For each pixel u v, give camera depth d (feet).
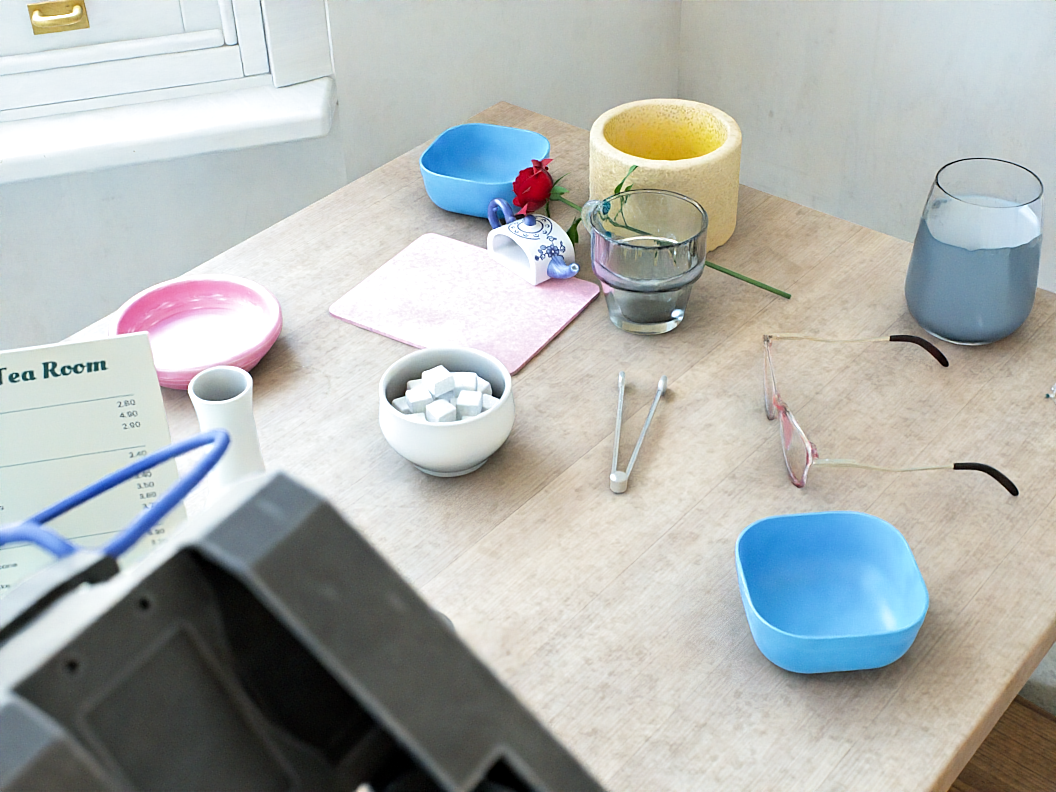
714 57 5.861
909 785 2.479
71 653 0.770
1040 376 3.388
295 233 3.986
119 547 1.015
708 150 3.961
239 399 2.686
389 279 3.768
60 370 2.381
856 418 3.280
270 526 0.830
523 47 5.148
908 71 5.327
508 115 4.524
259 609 0.884
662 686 2.666
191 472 1.175
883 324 3.572
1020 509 3.025
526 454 3.206
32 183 4.412
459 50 4.885
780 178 5.940
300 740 0.885
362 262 3.858
